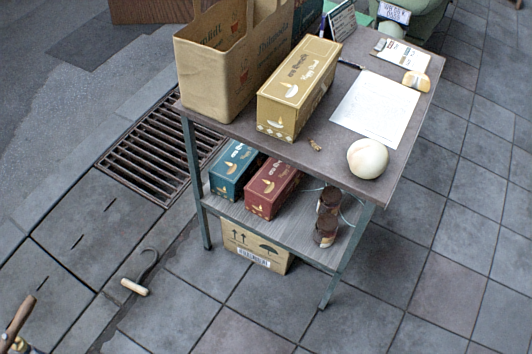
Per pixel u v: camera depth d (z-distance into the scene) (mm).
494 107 2122
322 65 873
